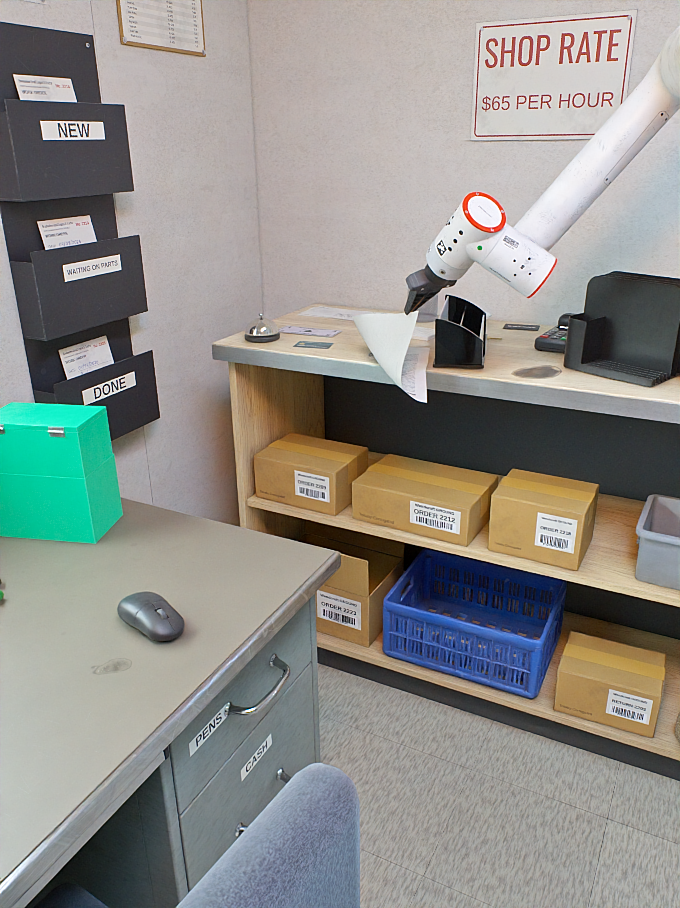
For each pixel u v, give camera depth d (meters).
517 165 1.782
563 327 1.718
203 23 1.805
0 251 1.417
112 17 1.562
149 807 0.975
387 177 1.938
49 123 1.387
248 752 1.130
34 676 0.938
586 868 1.499
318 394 2.194
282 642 1.170
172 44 1.723
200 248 1.944
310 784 0.549
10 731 0.851
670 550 1.497
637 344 1.466
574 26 1.625
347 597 1.940
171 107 1.762
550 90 1.690
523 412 1.960
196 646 0.989
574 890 1.456
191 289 1.939
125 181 1.581
